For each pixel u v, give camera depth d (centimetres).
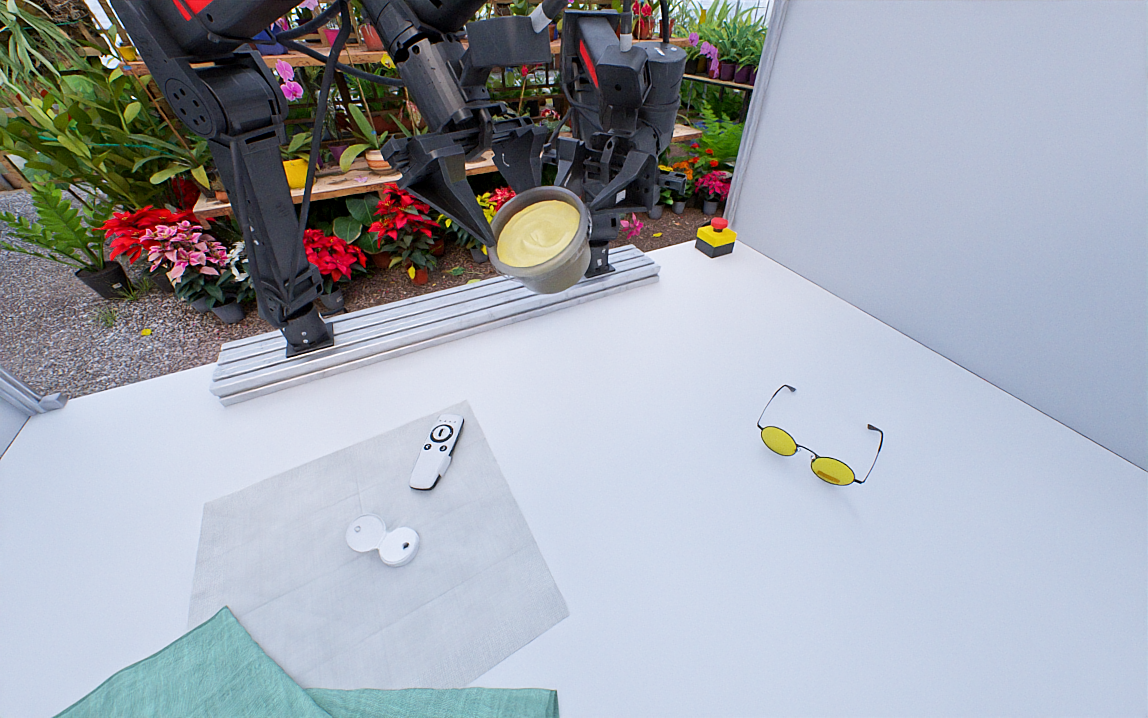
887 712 35.3
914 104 64.1
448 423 57.3
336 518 48.5
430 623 40.3
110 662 38.0
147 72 183.3
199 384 65.7
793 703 35.7
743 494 51.0
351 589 42.6
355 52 216.3
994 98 55.9
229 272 206.4
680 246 103.2
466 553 45.4
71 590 42.6
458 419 57.9
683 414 60.9
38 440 57.3
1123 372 52.8
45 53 190.2
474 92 31.5
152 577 43.6
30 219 337.1
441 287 255.6
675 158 376.8
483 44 26.9
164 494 51.0
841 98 73.4
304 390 64.7
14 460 54.8
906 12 61.6
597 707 35.5
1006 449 56.1
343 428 58.9
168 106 229.5
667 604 41.6
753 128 90.9
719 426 59.2
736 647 38.8
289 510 49.3
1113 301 51.7
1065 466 54.1
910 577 43.6
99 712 34.9
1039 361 59.8
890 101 66.9
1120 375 53.1
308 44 259.4
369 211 240.5
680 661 38.0
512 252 36.0
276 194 49.0
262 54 202.1
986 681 36.9
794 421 59.9
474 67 28.3
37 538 46.8
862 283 80.0
